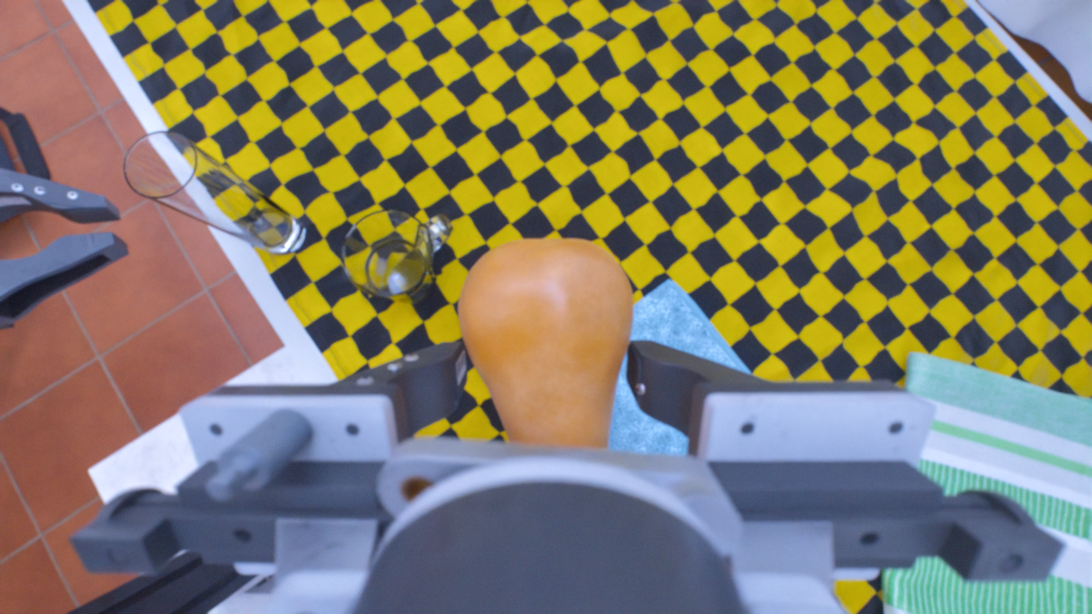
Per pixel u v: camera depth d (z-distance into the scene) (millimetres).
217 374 1003
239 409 75
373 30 351
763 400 73
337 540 66
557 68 344
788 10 361
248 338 1017
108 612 285
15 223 1045
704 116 346
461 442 60
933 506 68
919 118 350
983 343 323
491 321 120
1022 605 283
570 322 116
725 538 54
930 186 341
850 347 320
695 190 336
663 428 292
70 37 1124
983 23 365
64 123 1087
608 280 123
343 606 54
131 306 1022
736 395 75
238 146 333
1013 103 355
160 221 1055
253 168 330
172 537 72
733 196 336
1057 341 325
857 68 356
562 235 328
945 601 281
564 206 327
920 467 297
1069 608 282
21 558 934
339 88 342
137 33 345
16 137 1070
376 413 75
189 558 350
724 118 346
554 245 126
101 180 1067
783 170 340
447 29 352
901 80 355
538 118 342
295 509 73
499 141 338
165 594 317
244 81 341
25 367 995
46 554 936
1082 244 337
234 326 1021
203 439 78
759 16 361
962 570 65
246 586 434
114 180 1068
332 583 56
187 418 76
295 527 69
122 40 344
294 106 339
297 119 337
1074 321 328
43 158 1067
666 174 338
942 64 358
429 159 335
